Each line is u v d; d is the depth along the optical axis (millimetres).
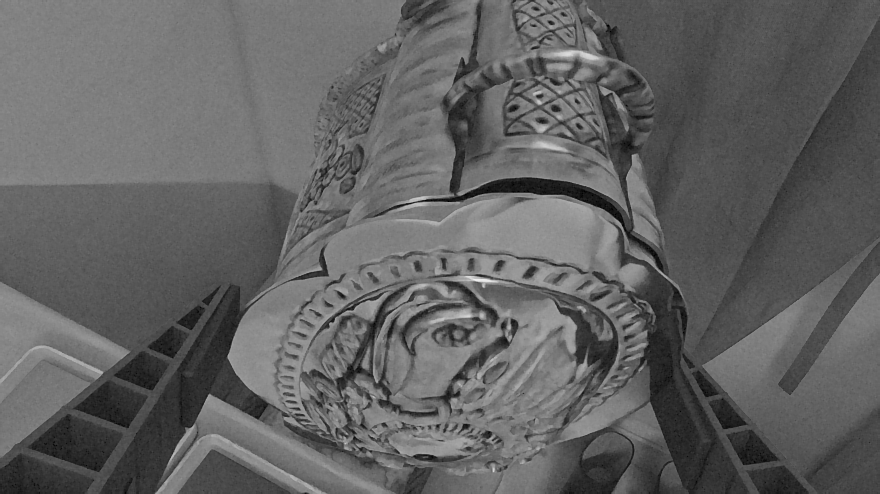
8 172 855
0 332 582
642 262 107
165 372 122
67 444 111
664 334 127
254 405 1257
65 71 873
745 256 927
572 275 110
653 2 727
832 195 781
